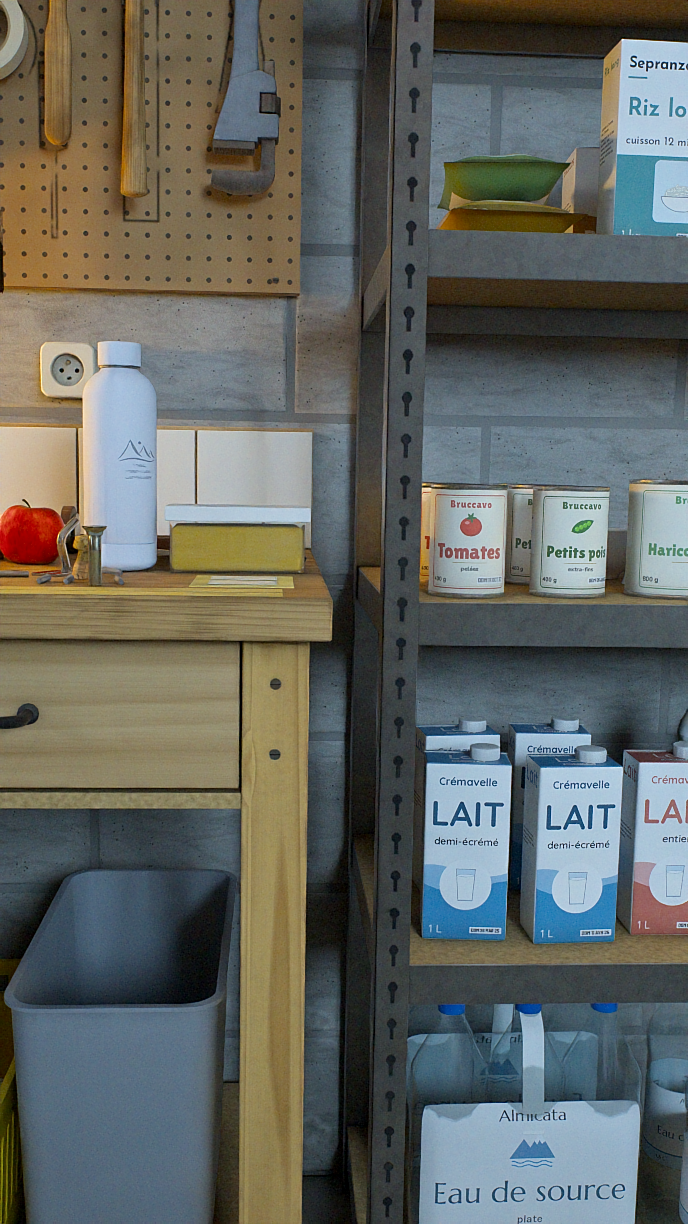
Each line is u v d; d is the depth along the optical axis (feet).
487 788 3.815
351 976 5.114
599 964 3.720
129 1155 3.526
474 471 4.883
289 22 4.516
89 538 3.157
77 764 3.115
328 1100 5.215
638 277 3.440
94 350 4.623
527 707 5.028
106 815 4.989
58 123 4.347
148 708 3.105
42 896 5.025
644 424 4.897
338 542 4.891
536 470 4.893
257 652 3.101
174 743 3.121
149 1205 3.558
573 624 3.568
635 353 4.852
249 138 4.378
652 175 3.593
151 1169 3.538
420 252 3.388
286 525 3.755
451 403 4.839
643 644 3.588
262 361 4.773
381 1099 3.730
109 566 3.620
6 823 4.971
